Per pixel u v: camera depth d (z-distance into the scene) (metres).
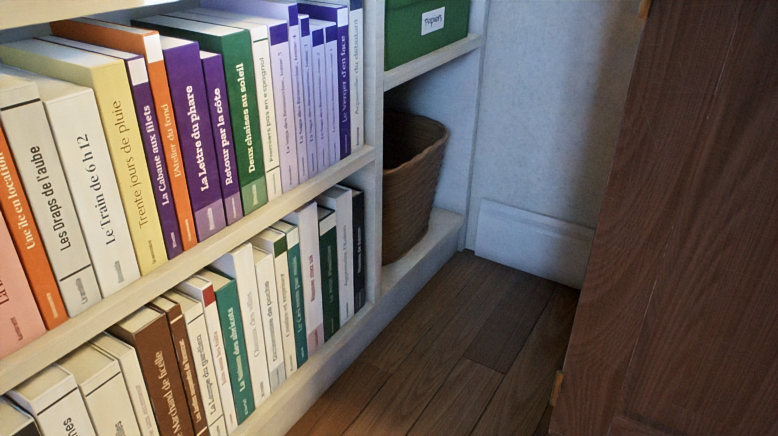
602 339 0.569
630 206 0.496
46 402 0.447
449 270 1.130
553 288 1.084
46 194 0.400
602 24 0.876
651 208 0.487
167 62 0.456
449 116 1.065
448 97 1.049
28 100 0.372
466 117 1.047
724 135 0.440
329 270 0.766
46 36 0.486
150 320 0.525
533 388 0.864
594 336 0.573
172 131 0.479
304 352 0.770
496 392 0.856
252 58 0.538
